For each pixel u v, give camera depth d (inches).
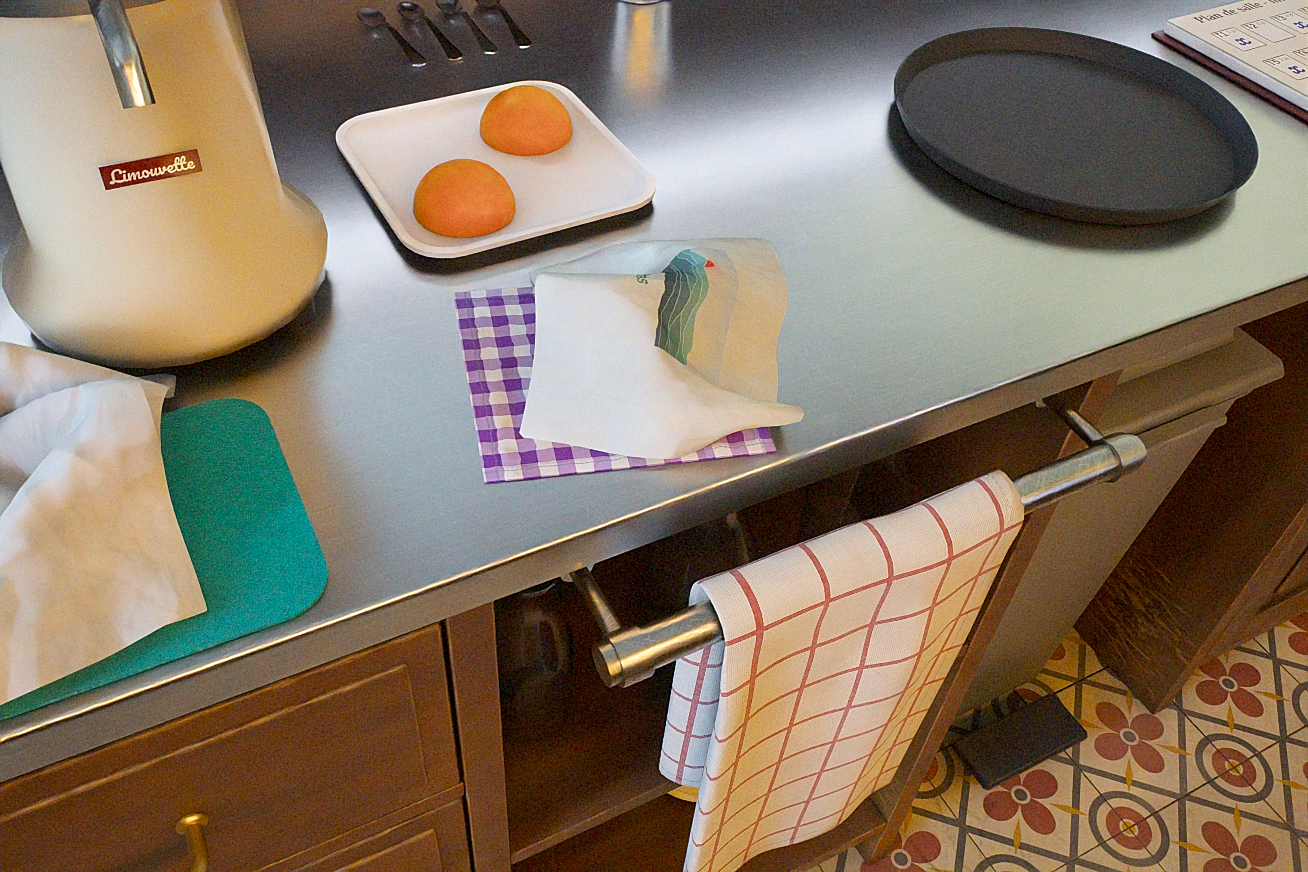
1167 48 42.34
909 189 34.25
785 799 32.88
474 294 29.29
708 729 30.10
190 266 25.34
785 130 36.28
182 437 24.96
